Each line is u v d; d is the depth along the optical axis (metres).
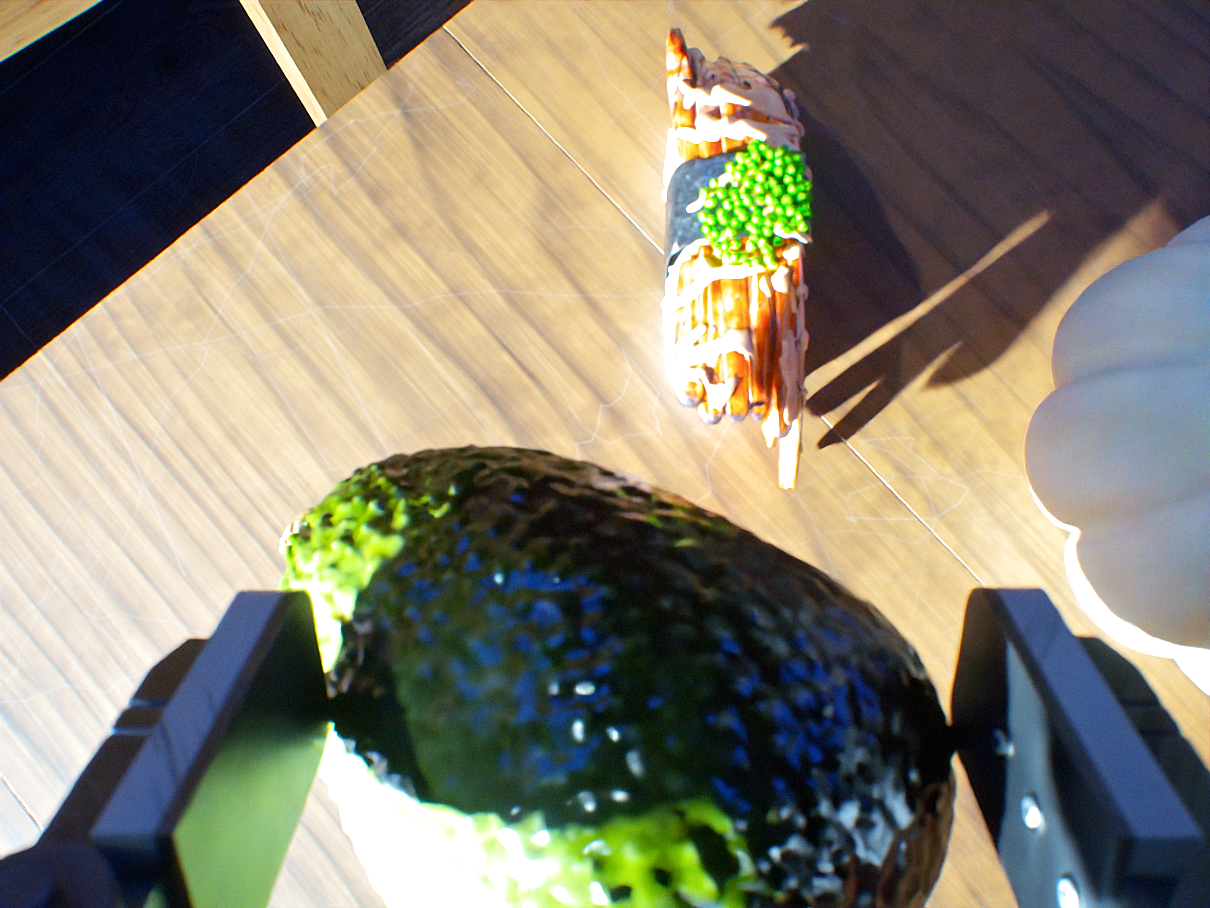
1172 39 0.230
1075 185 0.224
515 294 0.221
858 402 0.216
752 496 0.212
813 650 0.104
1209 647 0.170
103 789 0.091
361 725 0.116
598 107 0.228
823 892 0.096
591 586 0.108
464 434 0.215
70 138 1.053
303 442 0.216
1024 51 0.230
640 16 0.232
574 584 0.109
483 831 0.101
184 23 1.075
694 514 0.122
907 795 0.103
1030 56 0.229
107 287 1.024
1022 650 0.099
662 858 0.093
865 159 0.225
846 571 0.209
